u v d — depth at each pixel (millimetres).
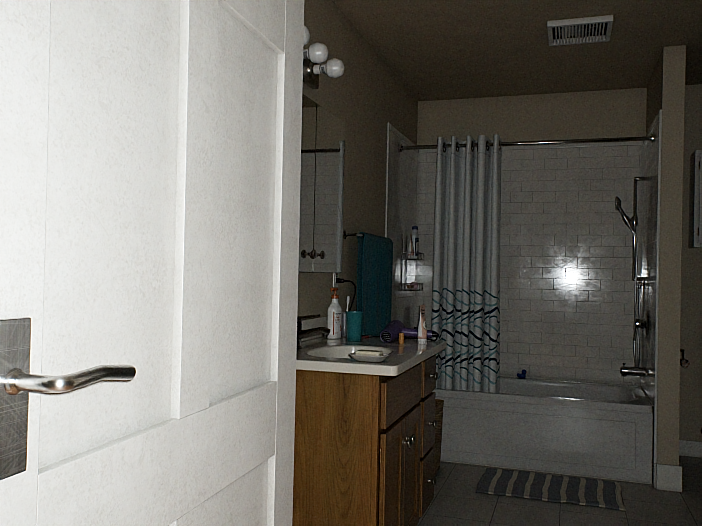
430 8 3282
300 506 2277
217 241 1096
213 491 1070
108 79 818
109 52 819
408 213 4768
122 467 836
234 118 1148
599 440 3896
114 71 829
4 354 643
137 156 878
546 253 4729
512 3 3204
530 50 3858
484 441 4091
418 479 2720
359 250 3546
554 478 3843
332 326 3000
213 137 1048
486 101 4881
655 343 3744
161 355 941
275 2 1277
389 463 2297
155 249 922
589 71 4229
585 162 4663
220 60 1096
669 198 3740
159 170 928
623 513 3328
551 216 4724
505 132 4837
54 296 734
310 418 2272
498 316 4262
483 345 4305
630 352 4556
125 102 851
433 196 4976
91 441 800
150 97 905
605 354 4602
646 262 4285
